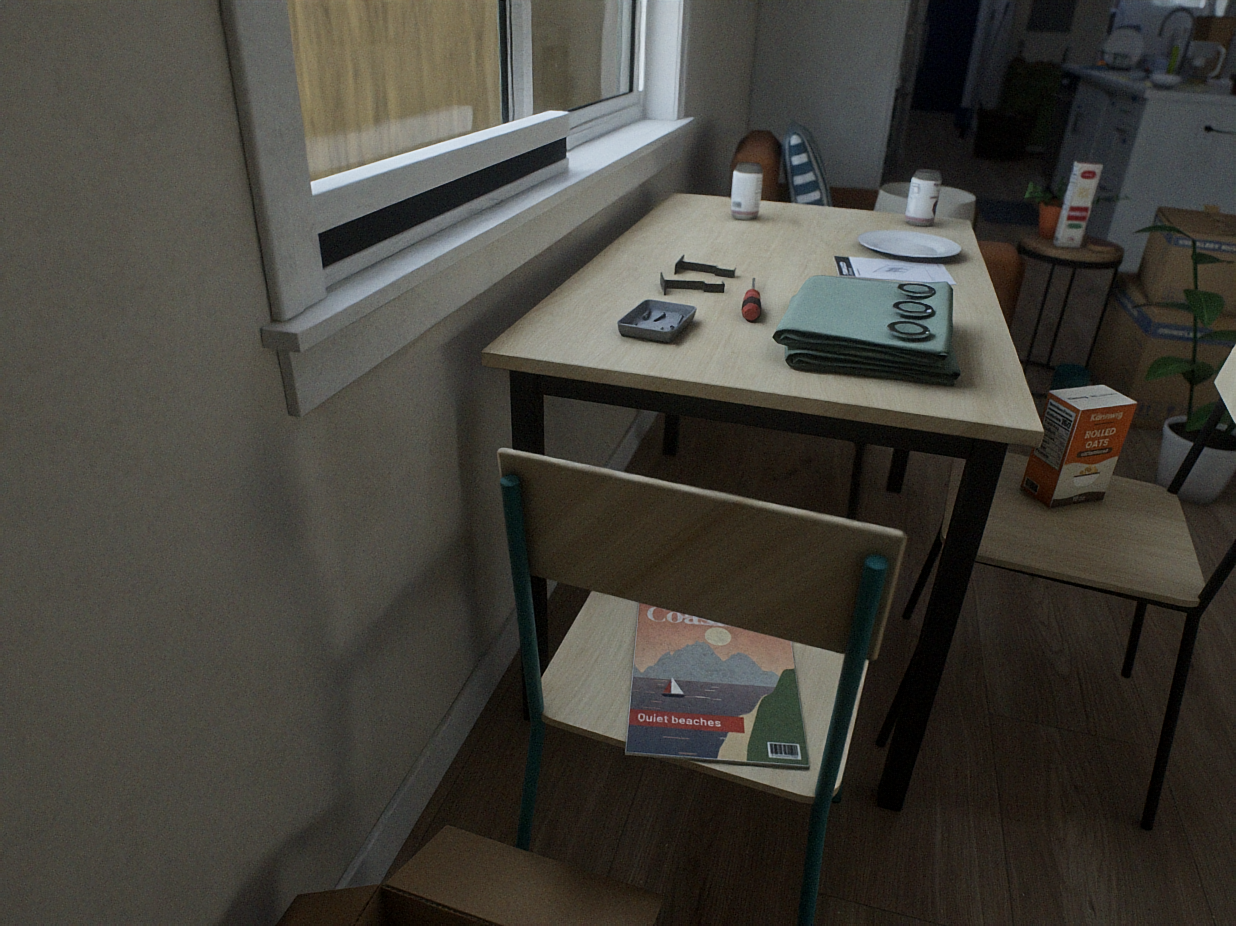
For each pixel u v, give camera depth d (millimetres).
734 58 3137
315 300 888
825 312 1228
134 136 642
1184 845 1352
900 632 1813
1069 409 1353
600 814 1386
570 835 1349
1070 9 7736
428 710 1370
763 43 3534
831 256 1681
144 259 672
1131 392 2694
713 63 2770
